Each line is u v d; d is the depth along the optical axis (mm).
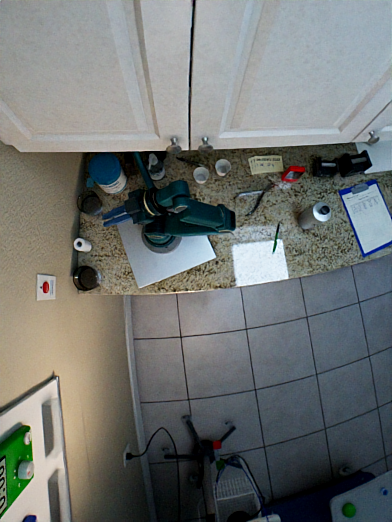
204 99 451
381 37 376
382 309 1737
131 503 604
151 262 913
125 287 853
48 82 354
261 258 1007
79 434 501
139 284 862
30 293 523
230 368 1393
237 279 949
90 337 820
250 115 514
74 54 322
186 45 345
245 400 1286
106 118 456
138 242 941
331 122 584
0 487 182
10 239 492
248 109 496
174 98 436
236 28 333
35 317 515
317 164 1204
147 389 1223
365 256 1071
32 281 547
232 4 301
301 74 430
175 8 293
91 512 373
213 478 955
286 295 1717
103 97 407
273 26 339
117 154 1115
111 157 940
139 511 635
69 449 425
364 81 468
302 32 353
